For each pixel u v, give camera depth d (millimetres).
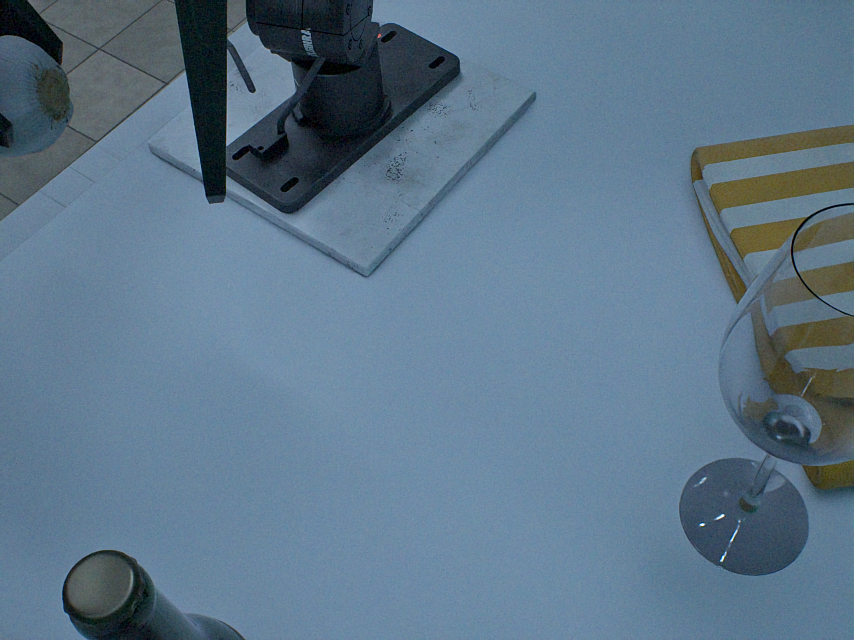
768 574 550
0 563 573
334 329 655
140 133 769
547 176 722
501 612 545
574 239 689
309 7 620
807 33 796
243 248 697
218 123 314
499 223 699
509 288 667
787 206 645
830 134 678
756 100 757
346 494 588
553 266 676
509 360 636
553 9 826
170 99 789
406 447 604
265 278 681
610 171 722
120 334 660
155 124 774
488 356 638
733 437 598
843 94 756
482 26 818
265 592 557
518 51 799
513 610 545
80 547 577
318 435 611
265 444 609
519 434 606
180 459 606
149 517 585
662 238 686
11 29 458
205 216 715
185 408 626
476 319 654
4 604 559
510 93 759
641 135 741
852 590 543
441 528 574
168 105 785
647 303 656
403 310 661
